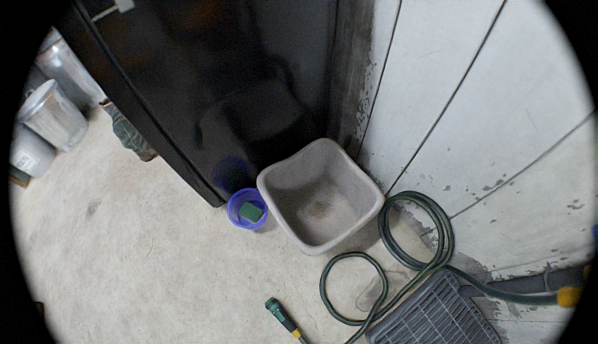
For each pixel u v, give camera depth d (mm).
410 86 431
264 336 562
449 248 500
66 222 743
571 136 178
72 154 990
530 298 213
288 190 788
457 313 506
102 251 682
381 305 600
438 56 328
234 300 618
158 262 674
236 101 460
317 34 430
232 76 404
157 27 246
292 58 451
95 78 234
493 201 364
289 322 557
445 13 265
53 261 633
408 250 686
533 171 258
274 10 335
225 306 607
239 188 742
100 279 620
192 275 656
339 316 576
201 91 387
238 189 743
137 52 254
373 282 639
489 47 237
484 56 252
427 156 495
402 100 475
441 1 257
